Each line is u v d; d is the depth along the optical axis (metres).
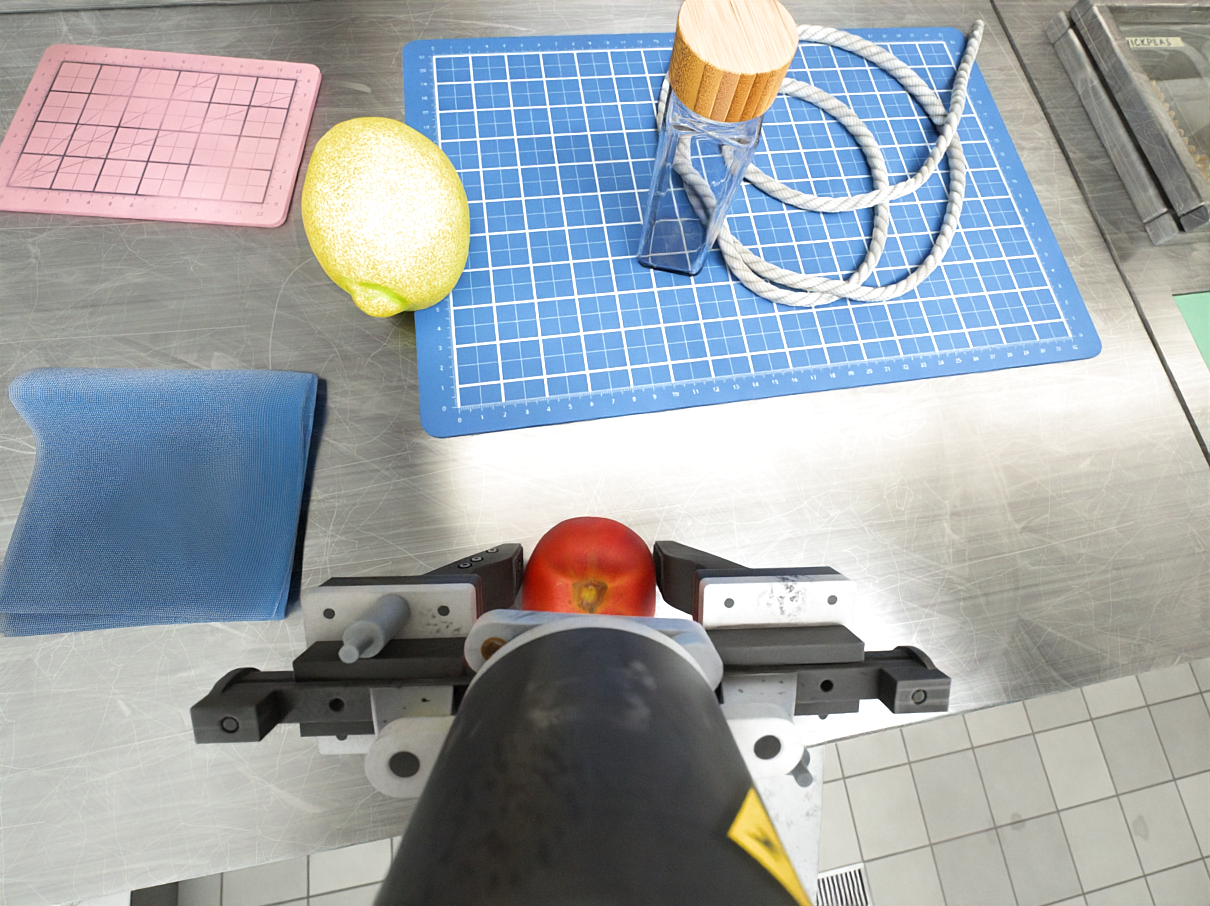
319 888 0.885
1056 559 0.218
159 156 0.231
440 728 0.072
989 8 0.314
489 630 0.078
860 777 1.008
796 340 0.233
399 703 0.082
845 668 0.092
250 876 0.881
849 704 0.096
